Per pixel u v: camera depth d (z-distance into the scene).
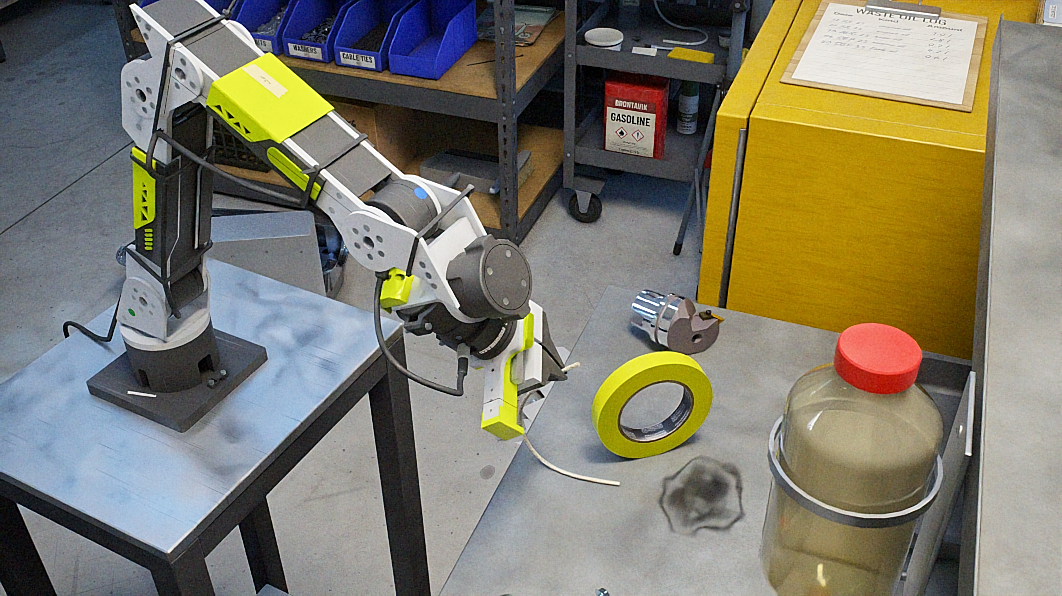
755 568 0.965
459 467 2.312
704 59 2.716
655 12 3.034
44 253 3.017
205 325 1.134
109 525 1.012
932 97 1.243
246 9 2.937
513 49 2.619
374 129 2.984
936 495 0.567
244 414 1.134
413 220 0.847
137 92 0.899
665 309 1.190
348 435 2.398
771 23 1.456
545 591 0.947
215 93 0.843
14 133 3.622
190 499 1.035
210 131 0.970
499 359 0.918
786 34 1.431
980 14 1.464
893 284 1.280
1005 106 0.836
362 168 0.862
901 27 1.415
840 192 1.236
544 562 0.973
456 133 3.372
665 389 1.166
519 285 0.843
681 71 2.698
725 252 1.342
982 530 0.486
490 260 0.822
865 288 1.297
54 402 1.153
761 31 1.434
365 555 2.117
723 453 1.085
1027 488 0.507
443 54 2.755
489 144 3.309
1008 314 0.618
